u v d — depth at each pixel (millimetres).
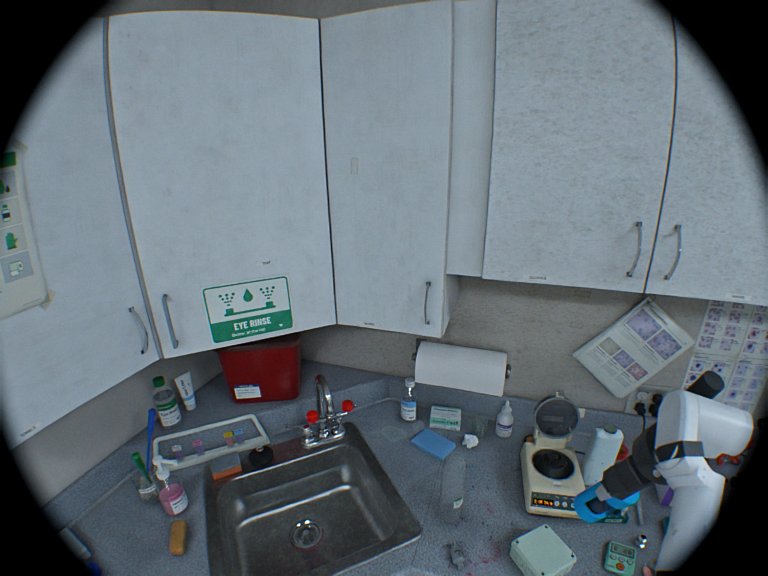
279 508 1101
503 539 818
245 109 715
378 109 745
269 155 766
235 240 789
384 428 1223
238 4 1071
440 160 739
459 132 726
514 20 603
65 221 565
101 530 799
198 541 810
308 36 719
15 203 473
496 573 737
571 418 1152
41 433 755
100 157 610
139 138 644
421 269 835
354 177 814
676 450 379
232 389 1172
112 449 960
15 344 496
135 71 602
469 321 1184
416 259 831
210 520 868
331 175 832
